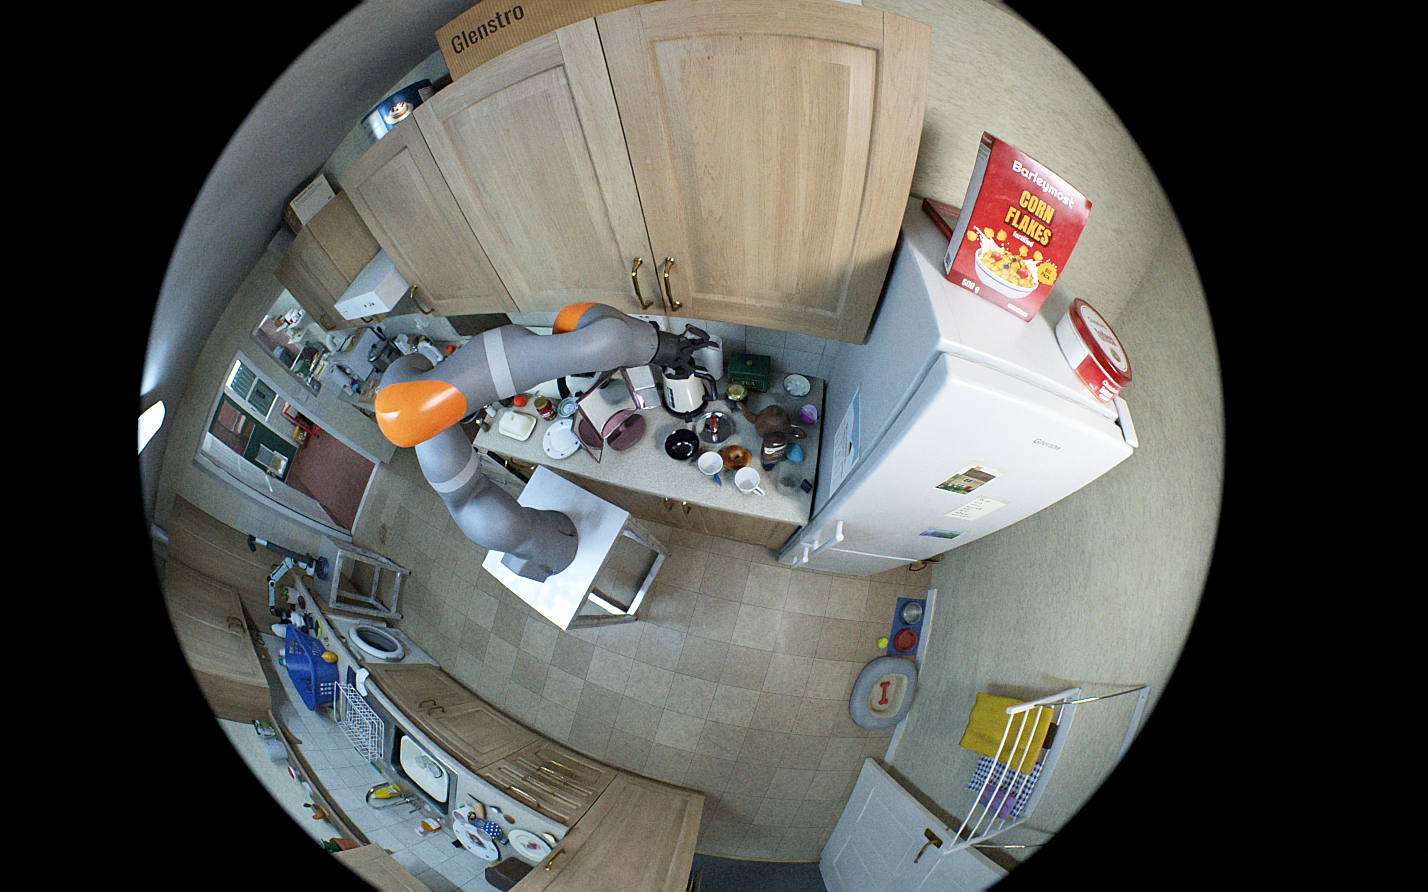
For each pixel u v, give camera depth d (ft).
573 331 1.830
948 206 1.581
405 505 7.833
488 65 0.848
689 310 2.599
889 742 3.984
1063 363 0.998
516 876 1.180
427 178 1.620
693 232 1.954
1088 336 0.782
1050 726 0.905
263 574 2.918
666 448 3.935
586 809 2.712
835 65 0.739
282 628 2.860
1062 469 1.154
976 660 3.029
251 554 2.800
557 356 1.831
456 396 1.626
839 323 2.252
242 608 1.953
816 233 1.687
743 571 6.198
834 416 3.514
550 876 1.102
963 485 1.724
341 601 4.943
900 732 3.881
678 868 1.703
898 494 2.118
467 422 4.904
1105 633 0.913
